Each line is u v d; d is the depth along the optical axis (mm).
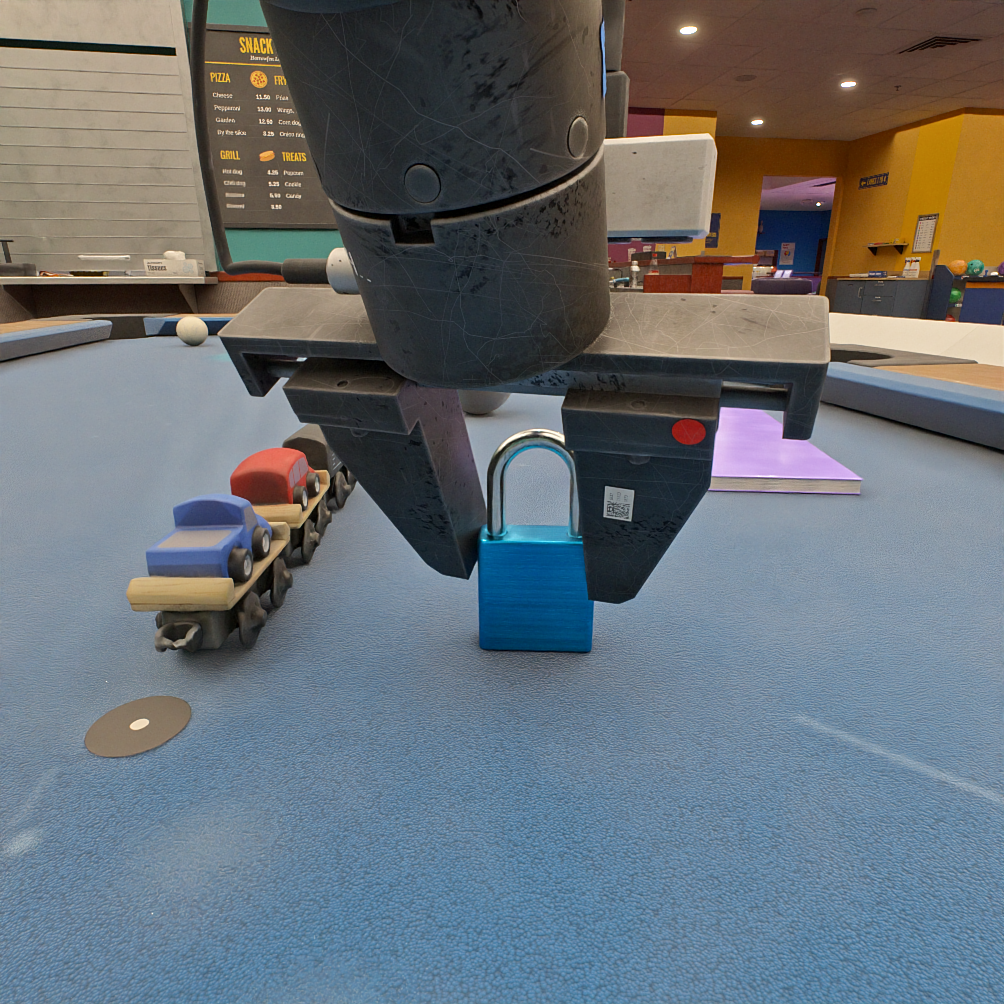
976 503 378
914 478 426
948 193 8358
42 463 467
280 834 154
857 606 260
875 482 418
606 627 245
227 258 171
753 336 137
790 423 139
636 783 169
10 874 143
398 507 206
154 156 2988
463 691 207
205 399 716
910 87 7227
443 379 139
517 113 104
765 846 150
